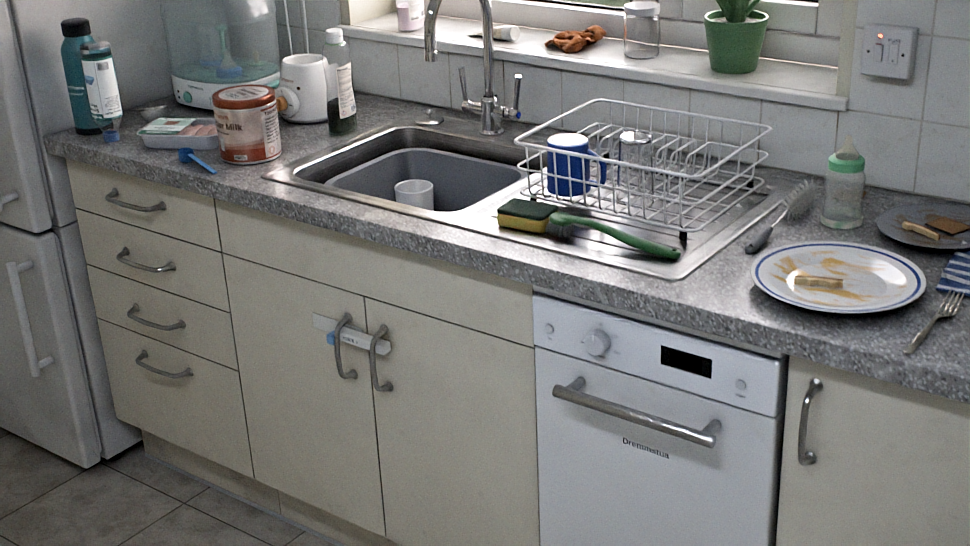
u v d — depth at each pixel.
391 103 2.864
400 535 2.551
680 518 2.046
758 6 2.454
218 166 2.506
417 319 2.276
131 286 2.817
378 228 2.190
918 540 1.800
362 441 2.512
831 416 1.812
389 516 2.550
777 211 2.167
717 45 2.371
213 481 3.038
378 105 2.853
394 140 2.693
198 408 2.837
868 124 2.216
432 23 2.368
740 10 2.333
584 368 2.052
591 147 2.514
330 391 2.515
